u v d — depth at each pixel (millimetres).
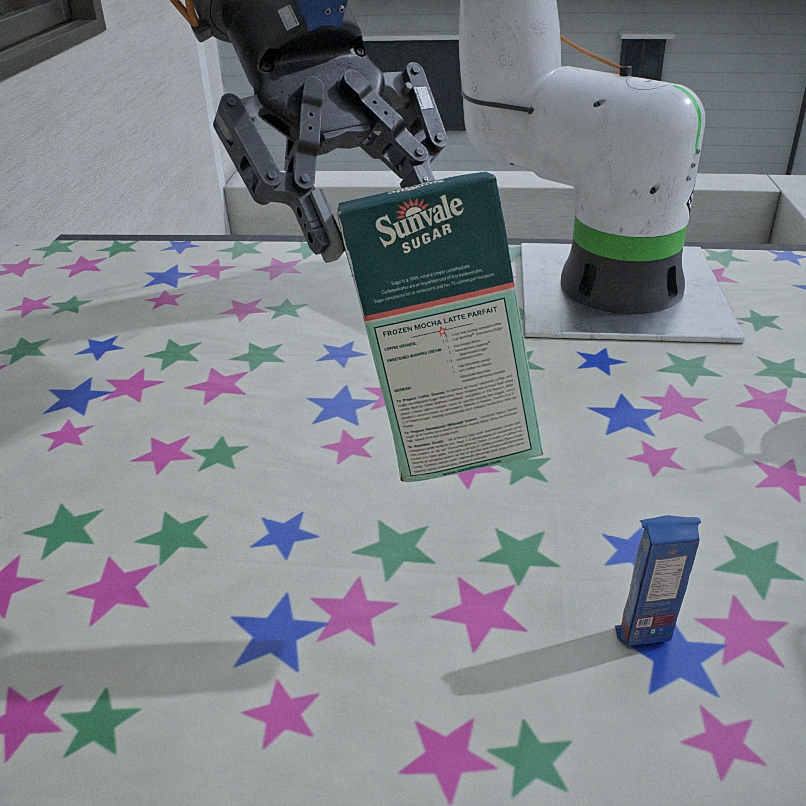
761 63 9410
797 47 9268
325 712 532
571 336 920
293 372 881
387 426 794
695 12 9147
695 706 526
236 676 557
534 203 2519
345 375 873
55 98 1535
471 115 978
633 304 943
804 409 797
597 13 9244
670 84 853
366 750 508
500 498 703
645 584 523
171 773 498
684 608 595
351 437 781
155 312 1006
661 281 940
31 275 1110
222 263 1120
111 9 1751
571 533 664
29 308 1027
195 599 617
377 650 573
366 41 9561
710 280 1017
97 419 818
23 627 597
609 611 595
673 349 898
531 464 740
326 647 576
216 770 499
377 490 716
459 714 528
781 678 541
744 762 492
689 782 483
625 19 9257
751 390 827
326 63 468
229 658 570
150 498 715
